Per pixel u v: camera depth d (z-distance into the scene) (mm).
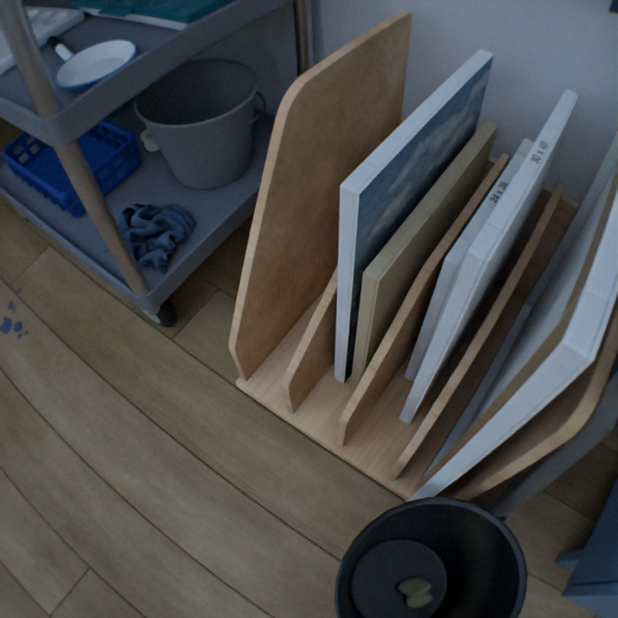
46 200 801
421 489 526
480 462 549
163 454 726
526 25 470
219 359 805
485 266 351
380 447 678
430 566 630
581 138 545
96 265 694
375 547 649
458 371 519
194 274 890
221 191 787
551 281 635
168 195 788
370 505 682
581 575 496
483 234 359
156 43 482
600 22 399
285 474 709
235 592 620
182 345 819
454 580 590
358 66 505
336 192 643
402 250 476
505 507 512
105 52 460
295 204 565
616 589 390
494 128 571
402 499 686
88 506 681
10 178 842
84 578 621
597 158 549
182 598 614
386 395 717
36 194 811
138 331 834
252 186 791
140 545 653
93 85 420
